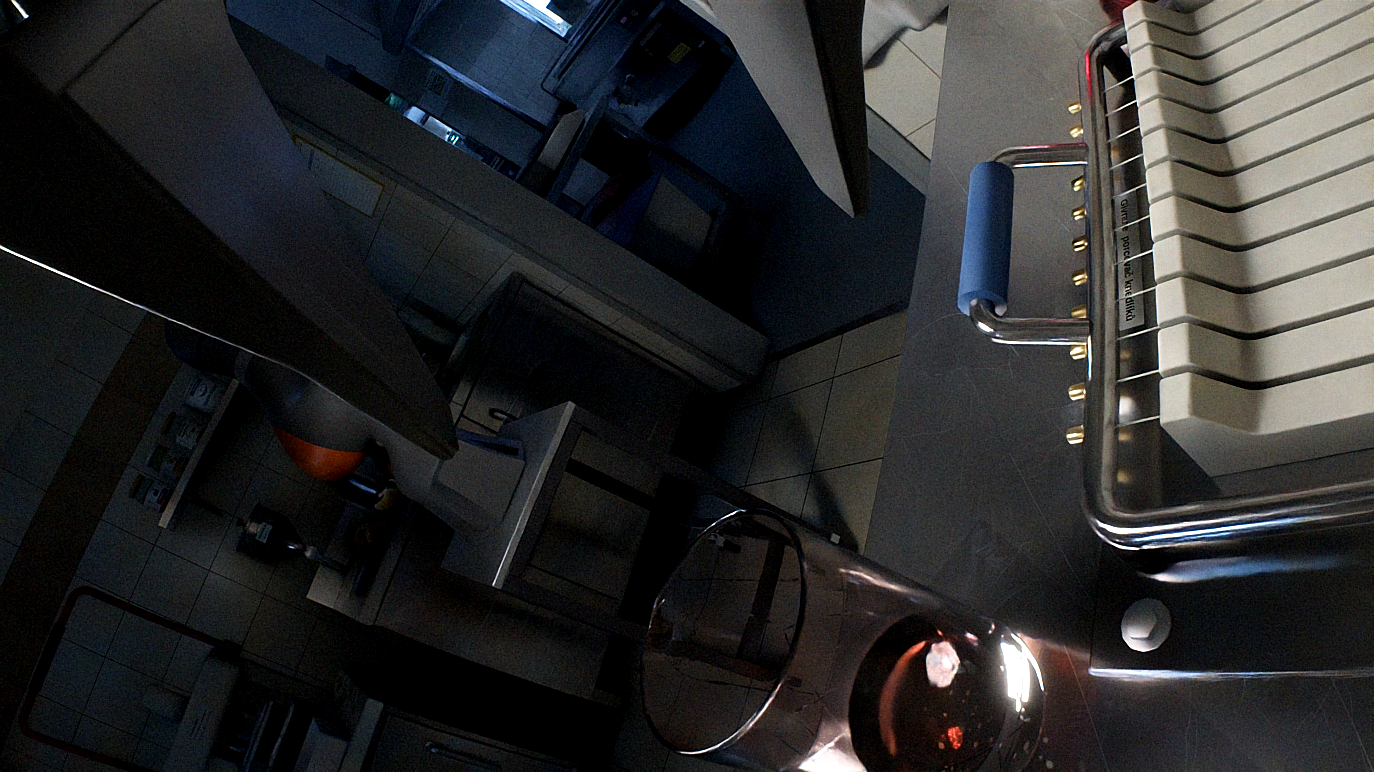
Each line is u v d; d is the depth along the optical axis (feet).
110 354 6.884
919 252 1.683
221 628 6.956
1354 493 0.603
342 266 0.332
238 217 0.256
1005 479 1.170
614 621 4.437
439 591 6.279
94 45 0.212
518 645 6.553
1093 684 0.868
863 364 6.651
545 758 6.506
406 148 6.393
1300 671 0.643
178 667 6.597
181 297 0.239
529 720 8.616
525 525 4.246
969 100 1.797
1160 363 0.809
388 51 17.205
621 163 20.552
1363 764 0.551
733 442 7.951
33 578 5.951
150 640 6.502
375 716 5.698
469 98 18.915
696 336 7.735
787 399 7.458
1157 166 0.936
